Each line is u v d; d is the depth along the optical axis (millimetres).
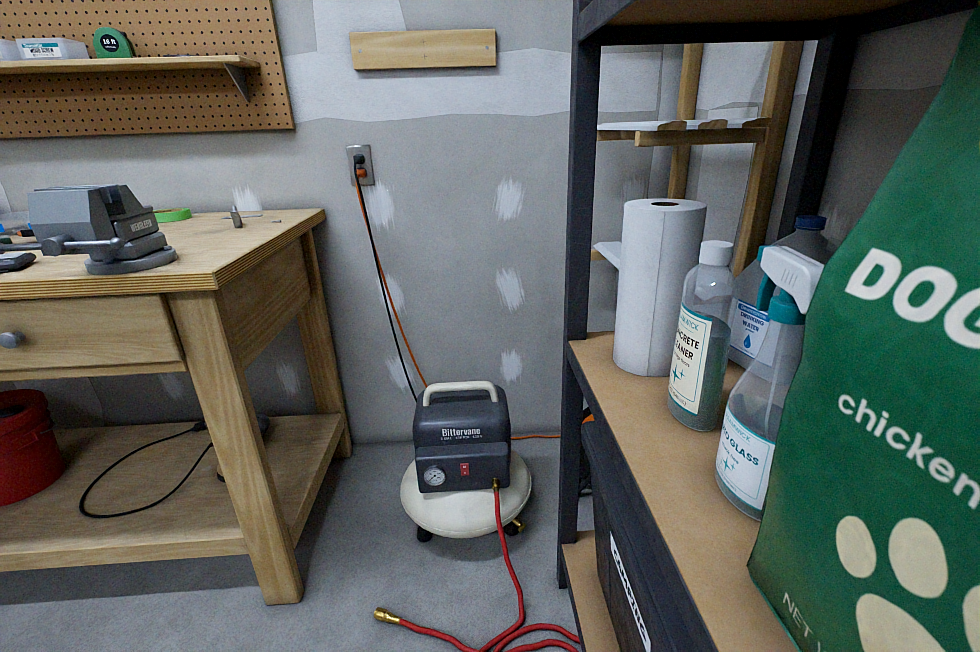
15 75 1258
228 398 961
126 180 1398
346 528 1429
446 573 1274
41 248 712
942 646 252
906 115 685
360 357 1672
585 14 679
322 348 1559
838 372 312
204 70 1279
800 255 444
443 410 1299
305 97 1341
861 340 293
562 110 1395
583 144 795
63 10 1209
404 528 1422
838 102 793
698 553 468
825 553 337
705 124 888
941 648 252
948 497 244
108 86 1280
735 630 397
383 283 1571
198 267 840
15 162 1361
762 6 661
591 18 649
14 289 807
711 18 728
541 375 1746
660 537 492
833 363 316
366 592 1229
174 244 1026
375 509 1497
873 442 287
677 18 720
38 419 1312
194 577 1286
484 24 1298
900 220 287
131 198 808
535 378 1750
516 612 1166
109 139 1353
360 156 1381
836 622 331
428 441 1260
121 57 1187
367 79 1332
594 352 886
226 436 996
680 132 937
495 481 1246
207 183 1415
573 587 1048
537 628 1118
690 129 937
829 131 811
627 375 802
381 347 1662
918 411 258
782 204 966
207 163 1393
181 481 1300
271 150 1390
